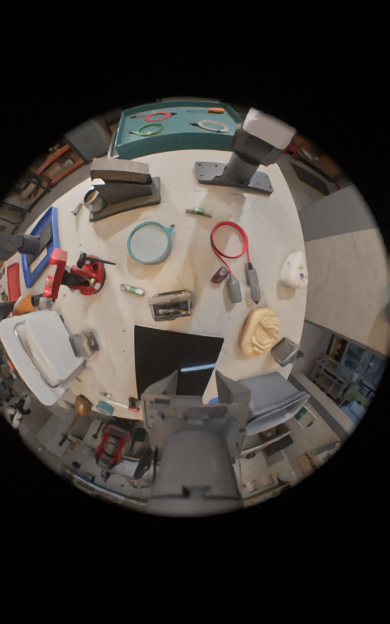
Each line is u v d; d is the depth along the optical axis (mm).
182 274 221
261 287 227
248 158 92
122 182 138
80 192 158
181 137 125
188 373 266
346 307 454
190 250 210
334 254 490
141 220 193
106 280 220
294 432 740
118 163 85
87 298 228
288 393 188
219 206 187
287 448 688
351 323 400
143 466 588
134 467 877
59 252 121
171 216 193
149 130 113
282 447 649
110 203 161
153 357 254
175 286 226
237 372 280
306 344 1217
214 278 209
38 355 137
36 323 148
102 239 198
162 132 120
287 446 687
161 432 66
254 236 201
